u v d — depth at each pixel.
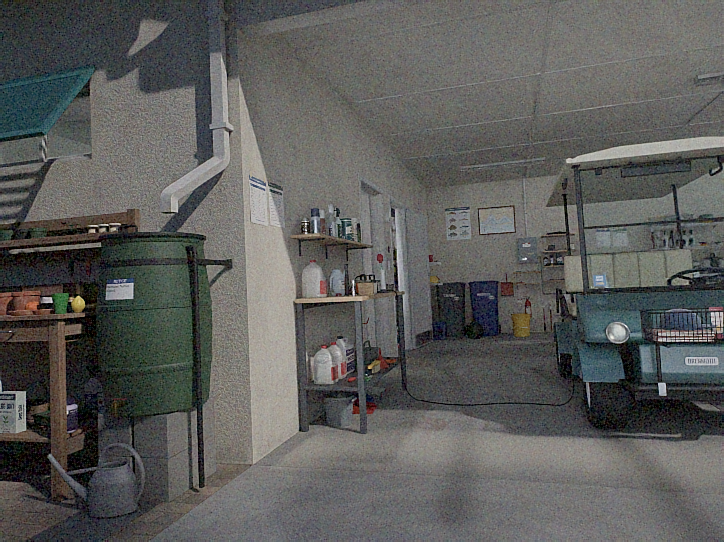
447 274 9.528
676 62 4.417
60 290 3.231
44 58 3.371
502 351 6.839
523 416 3.602
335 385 3.483
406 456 2.882
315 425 3.615
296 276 3.597
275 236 3.310
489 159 7.618
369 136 5.788
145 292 2.432
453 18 3.482
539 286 9.068
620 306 3.200
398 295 4.674
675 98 5.335
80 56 3.290
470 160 7.622
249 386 2.894
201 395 2.518
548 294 9.023
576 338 4.107
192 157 3.039
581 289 4.612
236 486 2.564
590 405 3.181
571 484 2.402
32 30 3.405
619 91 5.042
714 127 6.508
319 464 2.820
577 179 3.564
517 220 9.203
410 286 7.429
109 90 3.220
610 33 3.819
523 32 3.731
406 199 7.713
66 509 2.398
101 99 3.235
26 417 2.968
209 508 2.322
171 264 2.502
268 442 3.062
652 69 4.540
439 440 3.144
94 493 2.284
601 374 3.048
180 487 2.492
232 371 2.927
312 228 3.668
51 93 3.155
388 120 5.574
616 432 3.154
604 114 5.743
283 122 3.534
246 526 2.128
